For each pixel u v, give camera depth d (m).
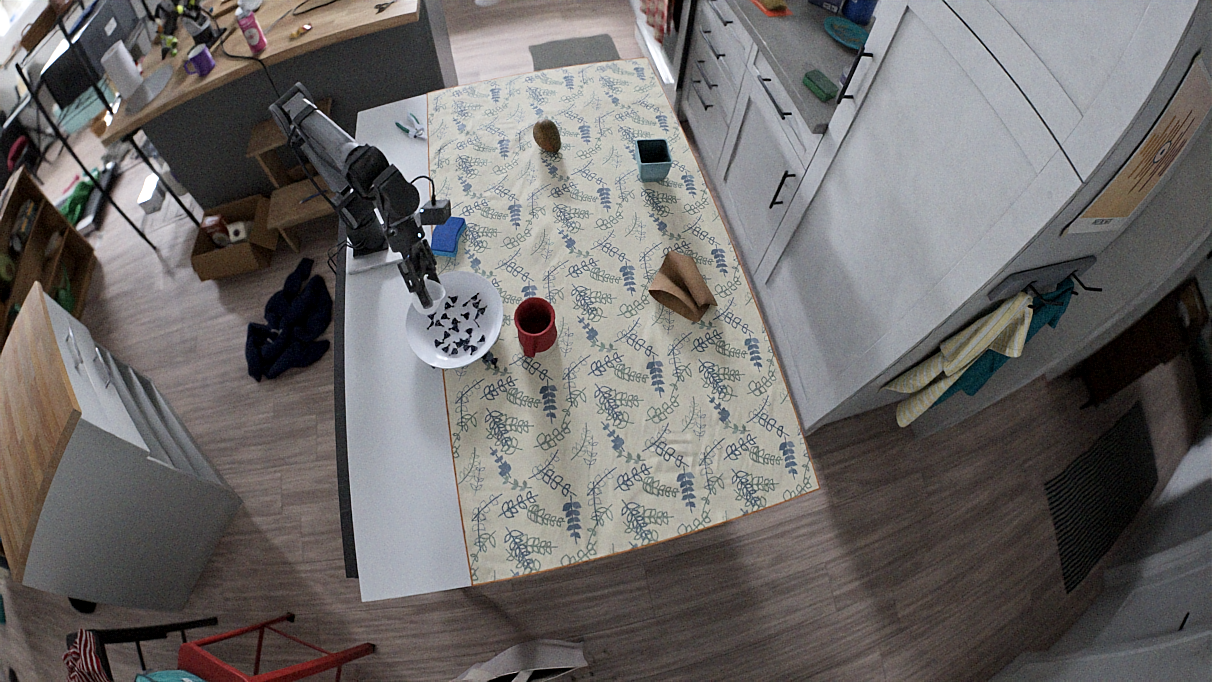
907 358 1.104
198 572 1.448
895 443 1.754
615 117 1.388
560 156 1.317
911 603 1.495
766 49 1.323
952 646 1.409
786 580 1.554
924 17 0.738
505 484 0.963
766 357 1.086
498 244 1.194
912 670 1.388
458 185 1.272
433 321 1.079
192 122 1.626
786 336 1.688
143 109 1.271
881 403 1.602
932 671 1.377
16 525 0.618
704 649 1.463
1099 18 0.346
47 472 0.711
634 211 1.242
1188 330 1.079
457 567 0.894
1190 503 1.073
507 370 1.062
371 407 1.020
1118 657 0.747
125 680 1.189
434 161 1.309
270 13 1.456
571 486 0.965
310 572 1.517
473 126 1.367
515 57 2.639
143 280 2.009
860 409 1.578
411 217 0.881
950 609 1.472
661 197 1.264
